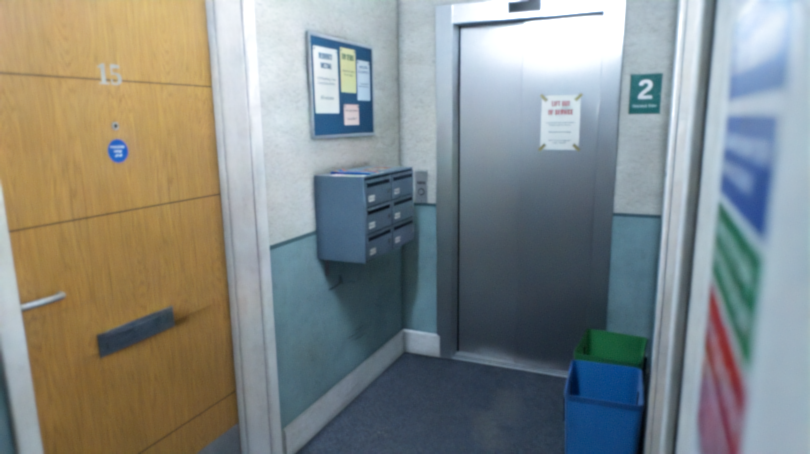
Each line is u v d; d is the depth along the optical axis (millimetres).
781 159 207
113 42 1782
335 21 2689
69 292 1703
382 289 3376
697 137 690
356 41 2886
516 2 3025
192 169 2124
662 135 2878
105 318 1824
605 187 3025
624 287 3095
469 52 3301
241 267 2313
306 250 2595
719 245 364
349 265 2980
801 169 178
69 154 1673
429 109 3350
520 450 2600
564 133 3130
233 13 2097
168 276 2052
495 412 2938
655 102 2860
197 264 2181
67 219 1681
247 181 2218
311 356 2697
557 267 3288
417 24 3281
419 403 3041
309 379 2695
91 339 1782
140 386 1971
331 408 2877
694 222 710
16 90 1523
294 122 2441
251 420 2455
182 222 2096
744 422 237
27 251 1579
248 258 2290
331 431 2779
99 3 1728
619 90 2907
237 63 2132
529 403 3027
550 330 3376
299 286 2562
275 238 2373
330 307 2829
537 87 3142
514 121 3272
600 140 2990
